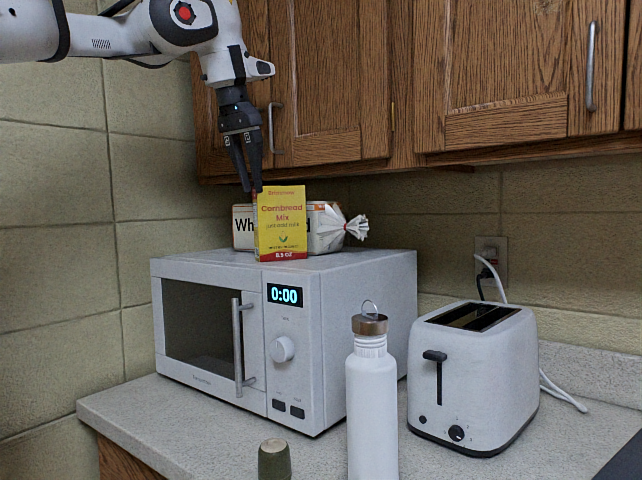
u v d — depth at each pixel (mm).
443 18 667
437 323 735
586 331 868
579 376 866
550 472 636
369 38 751
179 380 961
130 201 1018
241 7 957
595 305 854
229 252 1045
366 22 752
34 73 862
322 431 761
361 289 810
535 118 598
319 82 839
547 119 589
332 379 748
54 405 909
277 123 908
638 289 810
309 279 693
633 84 529
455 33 665
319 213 911
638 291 810
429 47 684
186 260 929
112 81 978
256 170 806
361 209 1182
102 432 849
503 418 676
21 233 852
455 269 1027
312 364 706
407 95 738
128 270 1020
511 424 696
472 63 653
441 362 688
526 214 918
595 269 849
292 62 870
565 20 572
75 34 679
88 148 942
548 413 806
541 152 616
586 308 865
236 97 778
